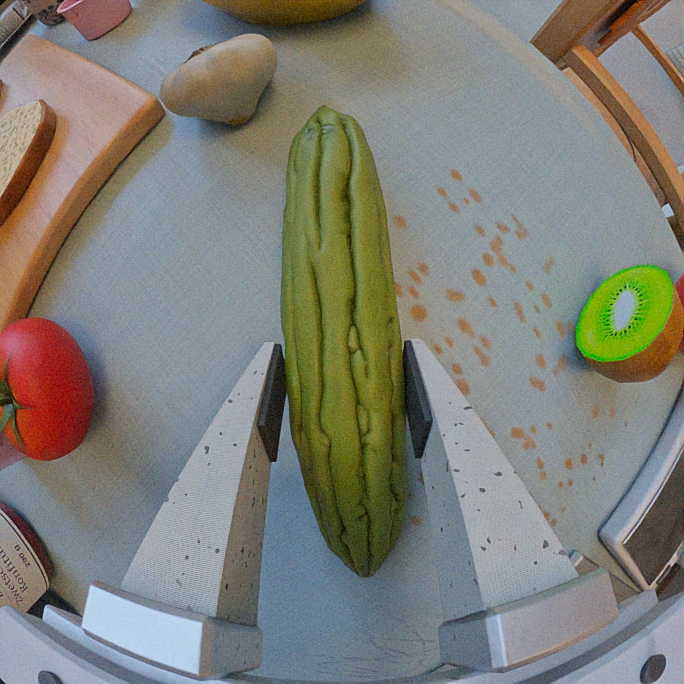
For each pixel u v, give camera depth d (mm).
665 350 76
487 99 120
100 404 114
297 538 123
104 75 89
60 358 82
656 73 401
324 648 128
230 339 117
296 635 126
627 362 87
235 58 74
